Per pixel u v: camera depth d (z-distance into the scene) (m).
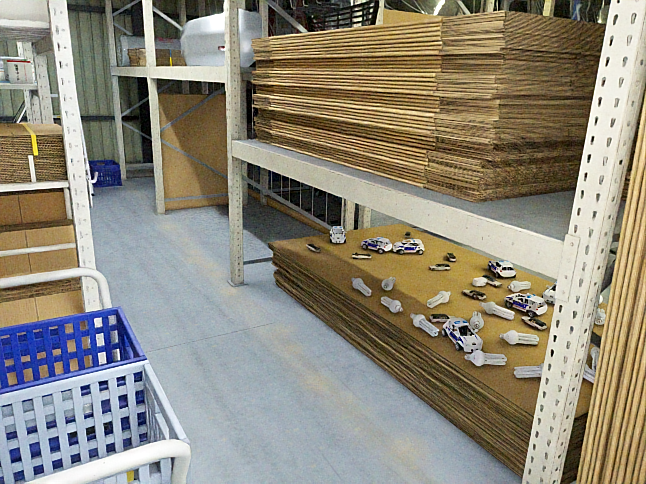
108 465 0.707
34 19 1.646
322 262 3.548
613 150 1.341
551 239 1.549
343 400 2.615
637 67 1.285
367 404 2.589
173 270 4.262
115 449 1.151
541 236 1.577
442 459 2.229
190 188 6.183
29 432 1.056
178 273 4.201
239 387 2.694
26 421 1.038
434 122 2.056
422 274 3.390
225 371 2.835
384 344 2.799
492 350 2.452
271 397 2.619
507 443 2.176
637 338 1.385
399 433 2.384
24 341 1.288
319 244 3.927
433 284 3.227
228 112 3.636
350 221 4.405
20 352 1.294
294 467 2.154
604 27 2.003
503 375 2.244
